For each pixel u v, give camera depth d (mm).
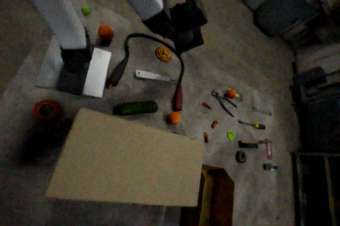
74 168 247
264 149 844
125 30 585
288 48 3580
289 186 2347
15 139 366
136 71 550
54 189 229
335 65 2834
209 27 2235
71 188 239
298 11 2503
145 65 594
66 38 304
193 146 370
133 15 1633
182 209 530
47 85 412
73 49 335
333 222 1830
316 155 2212
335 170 2000
